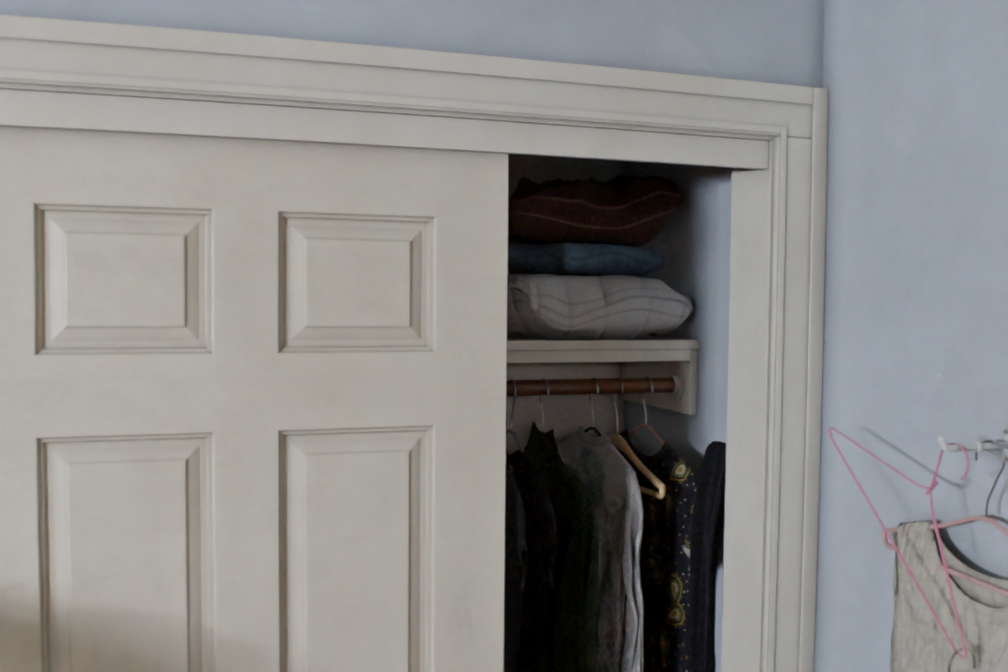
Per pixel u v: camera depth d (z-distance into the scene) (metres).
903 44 1.479
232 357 1.394
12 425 1.305
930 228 1.430
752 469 1.695
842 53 1.616
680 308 2.042
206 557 1.405
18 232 1.297
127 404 1.351
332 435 1.456
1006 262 1.297
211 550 1.402
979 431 1.344
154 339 1.369
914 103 1.459
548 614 2.053
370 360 1.458
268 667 1.430
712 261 2.015
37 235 1.310
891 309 1.511
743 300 1.720
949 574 1.359
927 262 1.437
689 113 1.573
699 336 2.066
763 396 1.663
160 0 1.322
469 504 1.518
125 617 1.364
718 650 1.996
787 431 1.659
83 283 1.327
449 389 1.499
